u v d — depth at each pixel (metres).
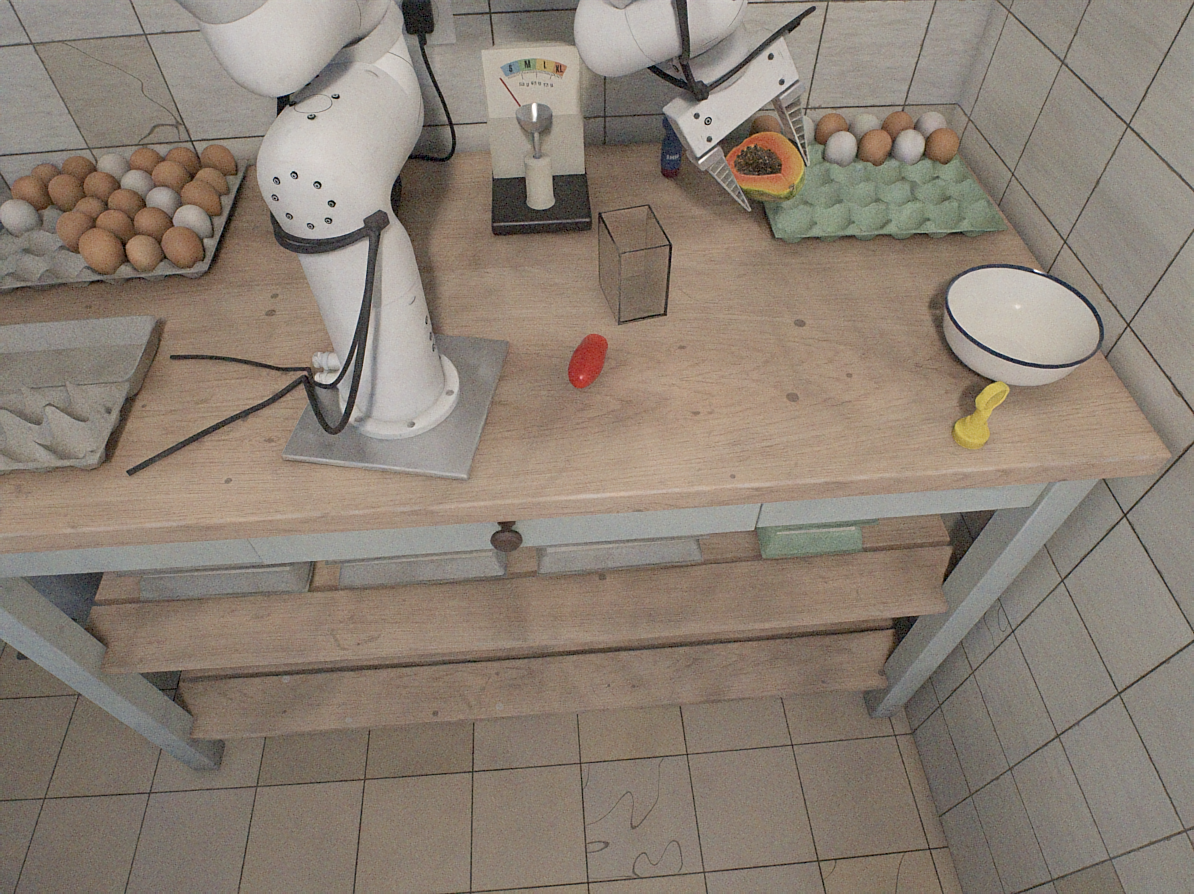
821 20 1.003
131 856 1.289
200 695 1.330
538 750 1.404
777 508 0.842
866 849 1.290
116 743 1.413
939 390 0.799
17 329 0.831
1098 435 0.758
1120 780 0.854
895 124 1.036
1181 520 0.747
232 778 1.374
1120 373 0.820
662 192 1.035
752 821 1.322
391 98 0.589
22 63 0.959
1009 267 0.825
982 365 0.765
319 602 1.114
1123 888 0.854
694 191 1.036
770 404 0.788
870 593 1.114
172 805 1.343
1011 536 0.928
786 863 1.279
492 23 0.976
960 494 0.849
